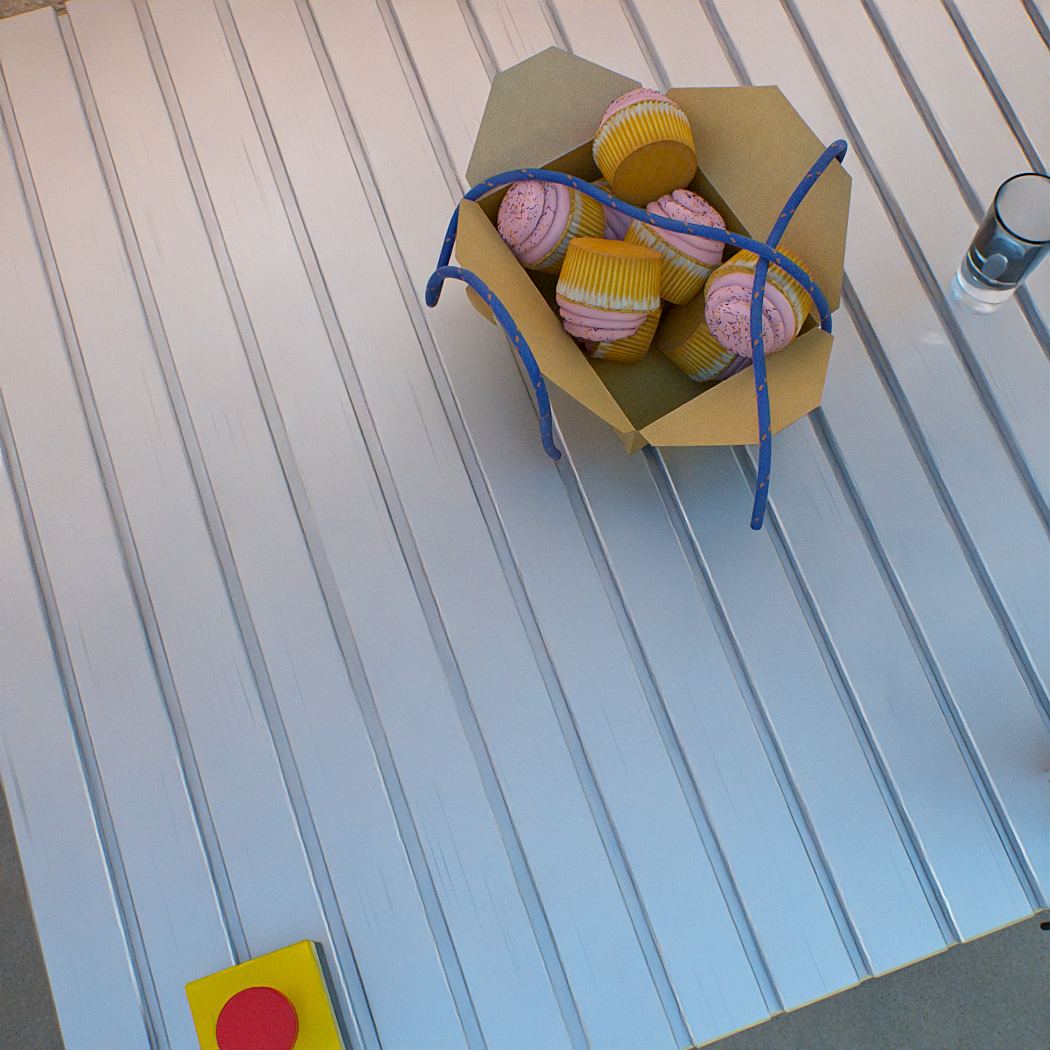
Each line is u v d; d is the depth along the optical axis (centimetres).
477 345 89.2
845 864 79.0
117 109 94.5
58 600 83.4
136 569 85.3
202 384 88.1
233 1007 68.7
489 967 77.0
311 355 88.8
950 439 87.5
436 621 84.5
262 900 78.0
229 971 71.6
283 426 87.4
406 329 89.5
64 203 92.1
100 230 91.5
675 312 86.6
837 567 84.7
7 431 88.1
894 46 97.5
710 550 84.9
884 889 78.6
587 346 86.3
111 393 87.8
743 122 83.4
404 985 76.6
